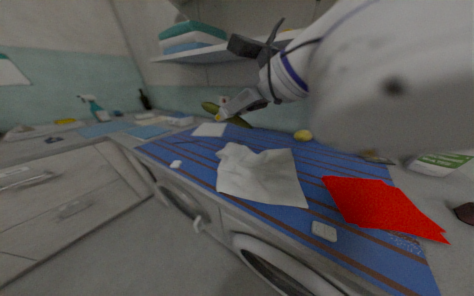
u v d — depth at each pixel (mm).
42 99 930
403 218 285
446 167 390
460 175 419
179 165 485
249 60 682
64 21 885
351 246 250
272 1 517
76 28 931
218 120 347
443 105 56
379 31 74
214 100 956
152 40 984
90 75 1061
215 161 517
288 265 386
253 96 231
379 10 86
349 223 289
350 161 498
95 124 1006
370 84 61
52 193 707
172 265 818
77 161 736
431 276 210
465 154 358
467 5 57
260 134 755
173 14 778
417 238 261
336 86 77
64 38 909
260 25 579
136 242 939
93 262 840
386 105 62
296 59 168
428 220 280
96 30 1003
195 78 952
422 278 209
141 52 1130
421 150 87
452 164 381
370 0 101
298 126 720
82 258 861
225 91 861
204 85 941
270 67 189
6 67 789
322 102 85
